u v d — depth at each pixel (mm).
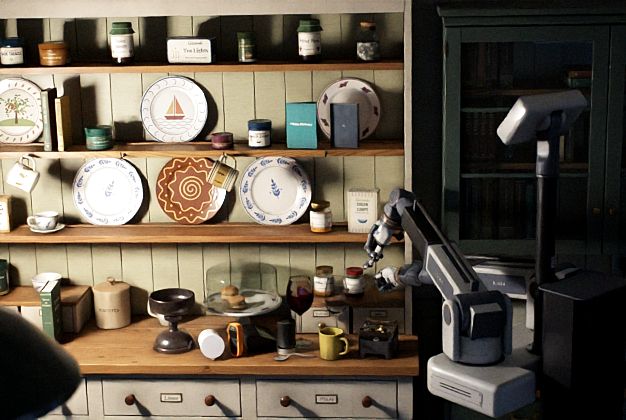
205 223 4030
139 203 4013
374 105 3886
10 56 3795
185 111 3943
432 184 4009
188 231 3928
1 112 3992
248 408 3716
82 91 3972
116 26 3757
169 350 3758
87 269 4124
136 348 3822
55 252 4117
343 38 3864
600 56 3514
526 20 3496
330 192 3992
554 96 2998
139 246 4089
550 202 3049
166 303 3715
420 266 3697
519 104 2948
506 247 3676
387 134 3930
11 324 1598
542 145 3029
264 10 3671
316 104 3810
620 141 3571
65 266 4127
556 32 3507
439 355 3147
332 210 4007
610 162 3588
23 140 3976
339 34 3862
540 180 3045
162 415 3743
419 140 3976
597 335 2960
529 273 3326
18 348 1567
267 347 3775
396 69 3689
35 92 3969
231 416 3731
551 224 3064
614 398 3063
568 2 3665
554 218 3066
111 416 3758
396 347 3725
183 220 4003
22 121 3987
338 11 3654
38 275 4076
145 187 4036
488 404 2947
